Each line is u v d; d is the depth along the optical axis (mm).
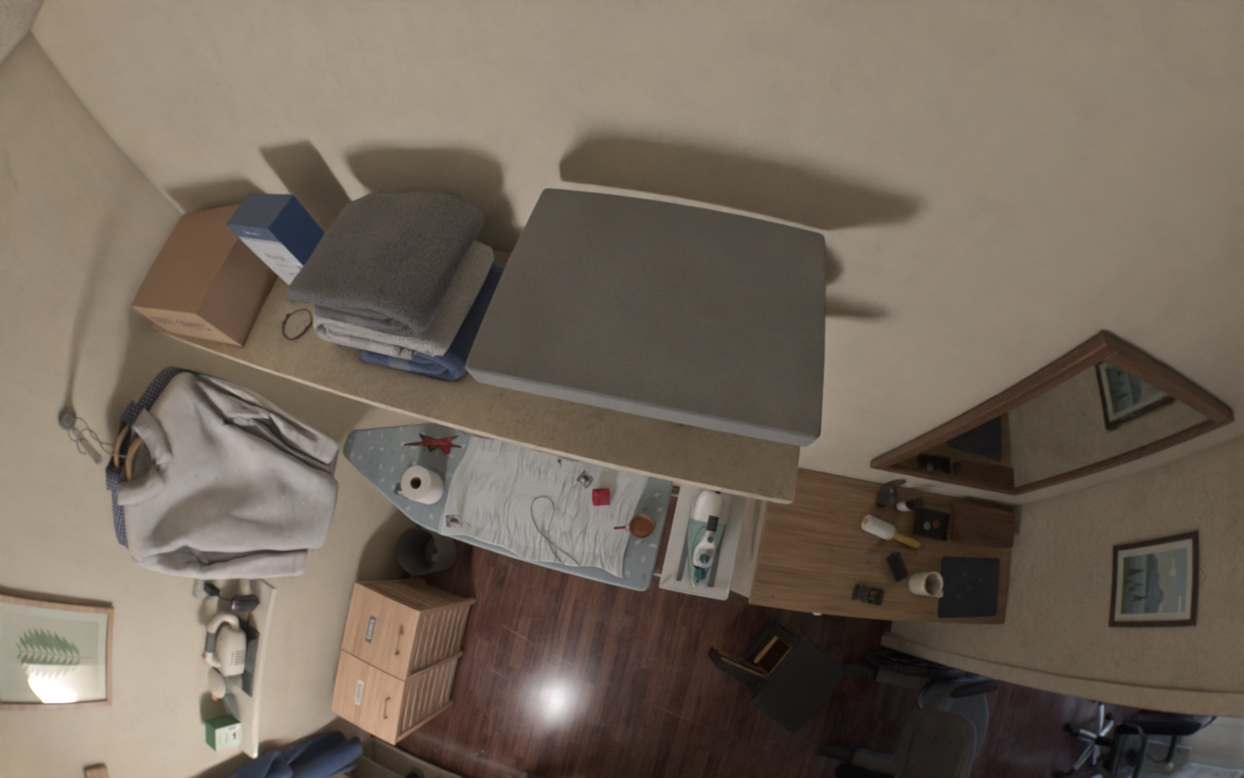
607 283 369
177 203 537
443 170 449
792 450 492
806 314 362
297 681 1122
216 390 690
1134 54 119
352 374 520
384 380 517
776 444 494
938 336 536
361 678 1272
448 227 417
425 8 249
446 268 414
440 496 1298
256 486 847
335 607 1397
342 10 237
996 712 1671
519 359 342
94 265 375
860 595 1174
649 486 1331
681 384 336
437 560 1794
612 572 1231
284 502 943
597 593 2001
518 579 2014
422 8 248
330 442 1114
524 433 495
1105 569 762
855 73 256
